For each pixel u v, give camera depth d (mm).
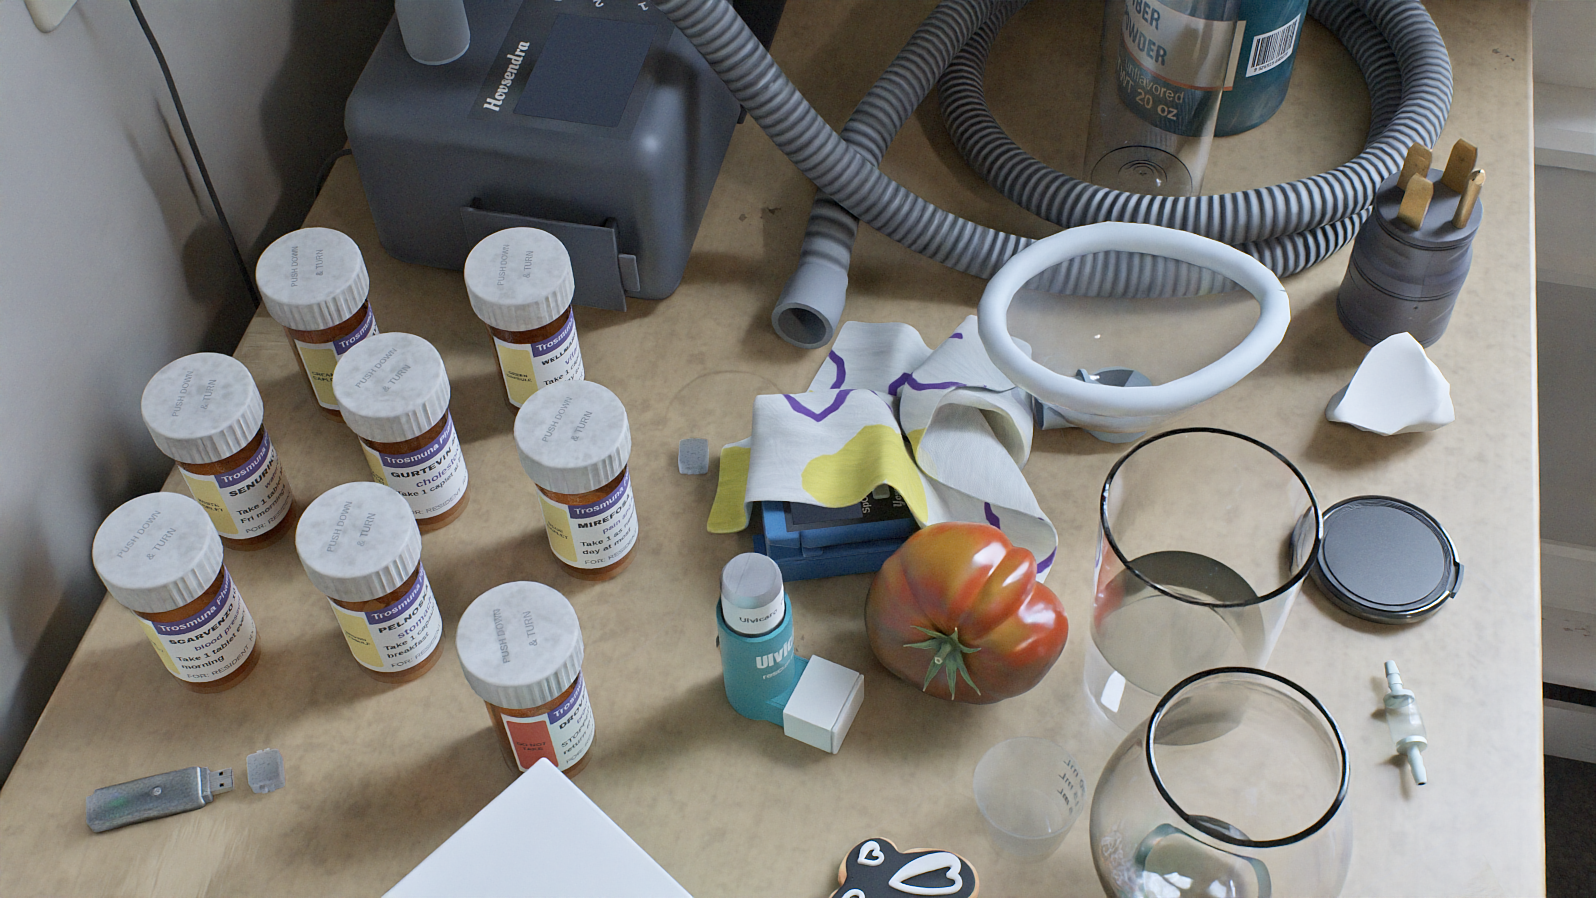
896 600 675
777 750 703
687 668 726
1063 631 680
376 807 694
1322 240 827
